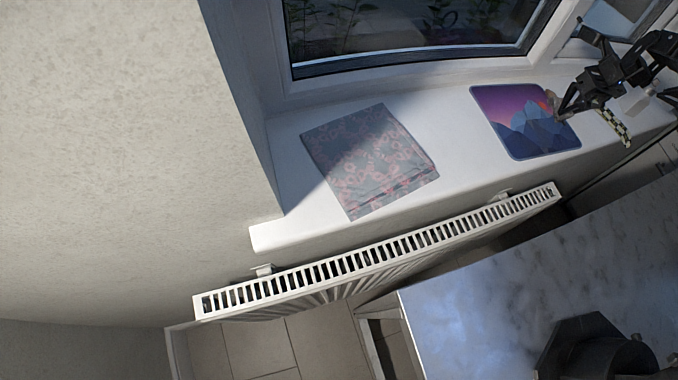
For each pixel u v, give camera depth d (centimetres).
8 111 8.7
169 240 28.9
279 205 30.8
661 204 44.0
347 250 63.2
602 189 116.2
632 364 22.5
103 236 22.8
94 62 9.6
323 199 35.7
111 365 57.8
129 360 66.1
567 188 114.1
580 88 37.9
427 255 56.8
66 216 17.8
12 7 5.6
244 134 18.7
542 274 35.5
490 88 48.7
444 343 30.8
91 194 17.1
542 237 38.2
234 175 22.6
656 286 35.4
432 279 34.4
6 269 19.7
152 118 14.1
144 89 12.3
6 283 22.0
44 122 10.5
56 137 11.7
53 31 7.4
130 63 10.7
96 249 24.3
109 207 19.4
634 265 37.1
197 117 15.6
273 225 33.6
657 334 31.5
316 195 35.8
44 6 6.4
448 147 41.2
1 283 21.5
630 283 35.5
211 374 98.9
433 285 34.0
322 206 35.2
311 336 110.7
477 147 41.8
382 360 108.3
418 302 32.9
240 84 20.4
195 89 13.8
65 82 9.6
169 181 19.9
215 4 14.3
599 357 24.7
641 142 86.4
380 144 39.7
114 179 17.0
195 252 34.7
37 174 12.9
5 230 15.2
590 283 35.2
